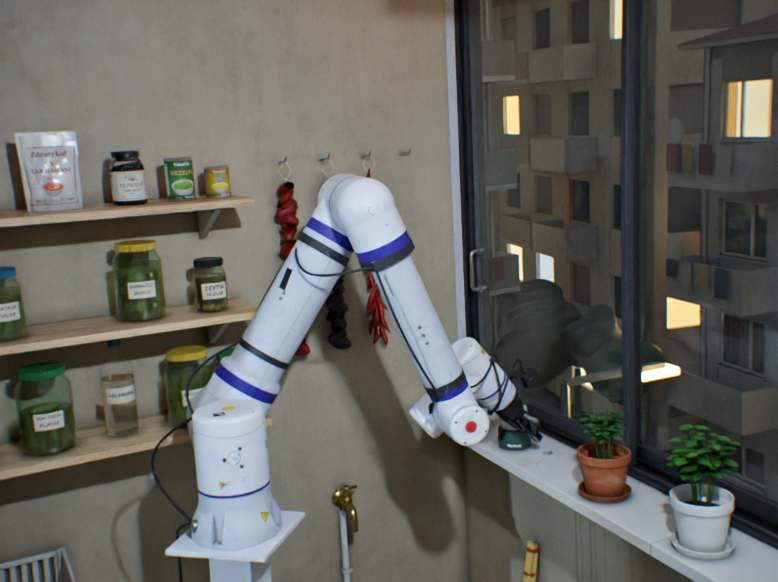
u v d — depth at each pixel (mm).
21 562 2639
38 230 2553
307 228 2304
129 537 2776
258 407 2154
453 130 3026
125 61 2584
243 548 2120
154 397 2746
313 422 2965
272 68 2751
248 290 2815
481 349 2462
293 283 2276
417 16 2916
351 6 2824
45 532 2677
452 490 3217
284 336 2281
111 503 2740
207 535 2125
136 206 2466
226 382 2270
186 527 2843
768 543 2083
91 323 2556
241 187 2762
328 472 3012
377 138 2918
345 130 2871
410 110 2950
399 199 2978
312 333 2921
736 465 2009
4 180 2504
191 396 2597
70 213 2362
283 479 2951
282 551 2985
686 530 2042
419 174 2995
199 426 2107
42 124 2522
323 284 2292
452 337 3131
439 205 3040
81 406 2665
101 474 2716
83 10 2525
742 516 2204
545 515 2795
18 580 2667
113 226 2630
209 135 2703
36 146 2423
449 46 2978
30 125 2510
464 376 2308
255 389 2269
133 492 2761
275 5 2730
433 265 3063
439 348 2258
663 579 2357
